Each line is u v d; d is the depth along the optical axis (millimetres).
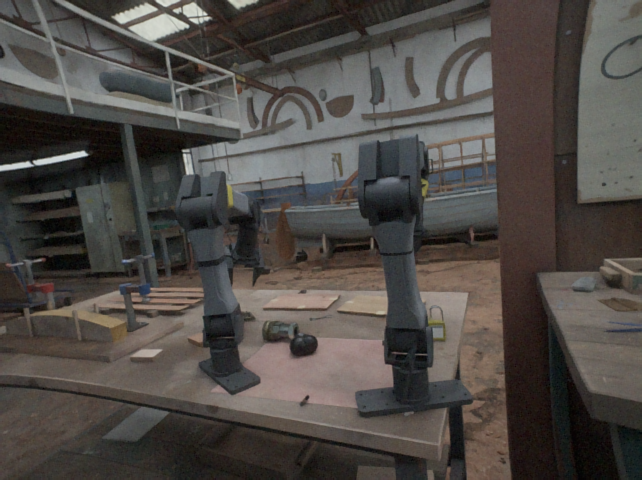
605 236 1154
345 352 909
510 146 1188
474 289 3973
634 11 1049
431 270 4983
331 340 990
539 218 1189
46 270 8743
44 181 8384
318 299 1345
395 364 662
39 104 3494
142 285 1165
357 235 5623
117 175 7423
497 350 2554
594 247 1170
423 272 4944
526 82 1142
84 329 1162
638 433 574
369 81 11013
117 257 6976
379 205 571
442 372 769
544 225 1187
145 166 7076
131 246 7124
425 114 10544
